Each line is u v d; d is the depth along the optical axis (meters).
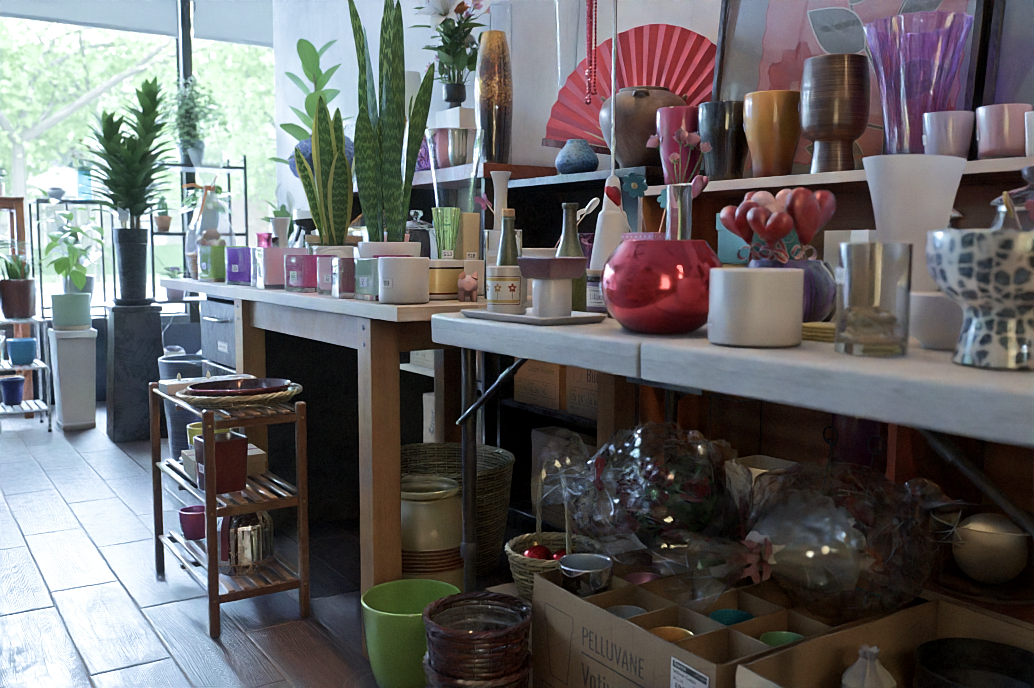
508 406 2.954
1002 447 1.856
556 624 1.632
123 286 4.263
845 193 2.128
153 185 4.287
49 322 5.188
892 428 1.731
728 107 2.053
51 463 3.823
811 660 1.381
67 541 2.811
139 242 4.248
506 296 1.618
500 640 1.574
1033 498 1.811
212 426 2.071
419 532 2.041
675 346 1.198
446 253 2.382
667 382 1.214
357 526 2.970
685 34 2.453
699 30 2.505
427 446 2.771
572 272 1.530
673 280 1.284
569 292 1.541
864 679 1.332
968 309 0.988
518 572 1.821
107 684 1.893
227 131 5.300
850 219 2.121
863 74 1.826
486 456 2.739
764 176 1.989
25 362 4.422
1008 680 1.431
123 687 1.880
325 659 2.011
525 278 1.630
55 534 2.879
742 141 2.074
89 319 4.530
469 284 1.951
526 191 2.922
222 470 2.174
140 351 4.258
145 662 1.995
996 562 1.644
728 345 1.178
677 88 2.483
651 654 1.425
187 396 2.145
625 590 1.658
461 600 1.736
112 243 4.954
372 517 1.946
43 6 5.063
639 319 1.319
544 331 1.434
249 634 2.139
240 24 5.630
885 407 0.946
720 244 1.776
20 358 4.406
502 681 1.577
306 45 4.056
